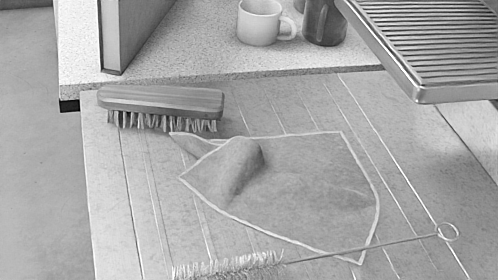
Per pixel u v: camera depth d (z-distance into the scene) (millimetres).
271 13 1082
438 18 742
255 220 727
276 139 853
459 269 694
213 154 801
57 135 2192
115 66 953
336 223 734
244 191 761
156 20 1068
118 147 813
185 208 736
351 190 761
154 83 958
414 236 709
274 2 1065
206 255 681
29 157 2085
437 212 767
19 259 1733
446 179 820
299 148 840
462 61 661
